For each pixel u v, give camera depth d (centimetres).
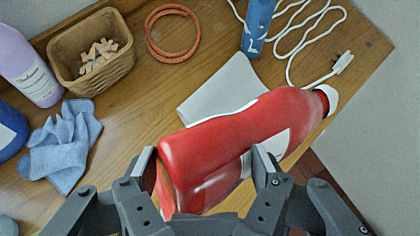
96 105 60.7
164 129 59.6
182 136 15.0
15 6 52.1
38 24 57.8
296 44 72.4
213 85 60.2
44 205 51.5
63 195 51.5
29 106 59.3
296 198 11.7
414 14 68.6
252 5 56.2
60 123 53.7
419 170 88.8
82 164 53.1
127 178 12.0
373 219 122.7
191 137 15.0
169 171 14.2
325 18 77.1
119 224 11.7
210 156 14.8
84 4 62.6
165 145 14.6
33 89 52.8
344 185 130.4
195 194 14.2
